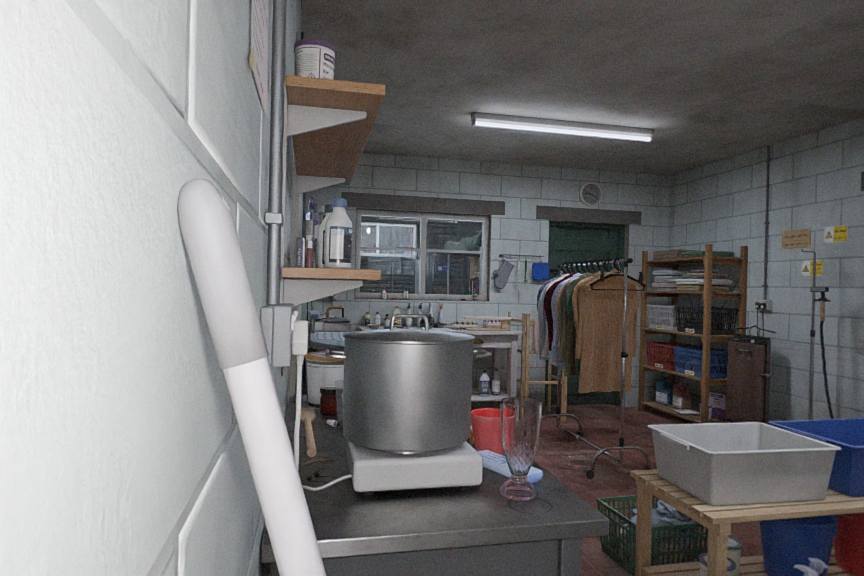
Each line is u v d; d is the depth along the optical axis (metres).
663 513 2.672
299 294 1.168
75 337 0.168
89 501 0.182
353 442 1.137
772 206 4.904
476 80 3.573
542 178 5.975
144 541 0.246
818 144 4.471
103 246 0.190
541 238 5.978
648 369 6.042
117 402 0.207
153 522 0.260
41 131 0.144
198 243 0.285
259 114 0.725
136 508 0.233
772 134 4.606
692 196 5.939
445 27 2.859
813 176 4.512
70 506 0.167
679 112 4.106
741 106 3.944
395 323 5.528
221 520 0.467
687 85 3.573
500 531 0.960
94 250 0.182
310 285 1.173
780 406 4.775
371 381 1.105
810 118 4.172
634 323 4.110
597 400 6.333
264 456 0.294
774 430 2.334
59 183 0.155
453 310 5.773
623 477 3.855
